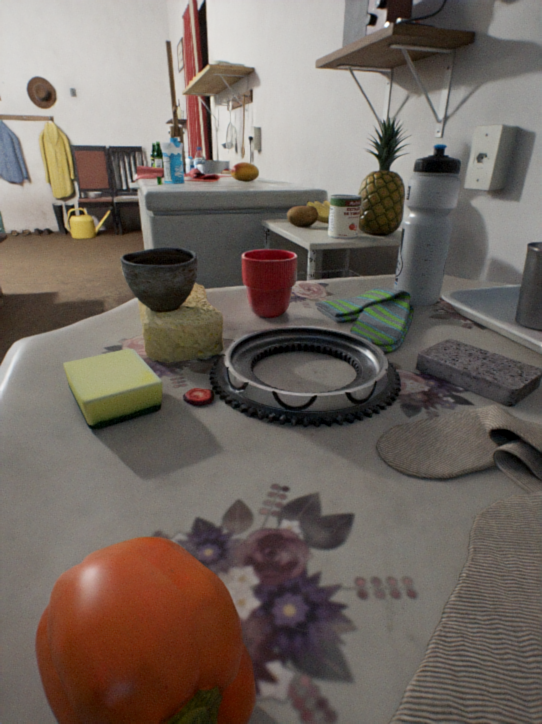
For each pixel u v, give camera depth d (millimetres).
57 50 5249
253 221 1377
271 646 213
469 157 960
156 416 398
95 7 5190
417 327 613
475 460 341
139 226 6355
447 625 221
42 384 438
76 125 5618
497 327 582
